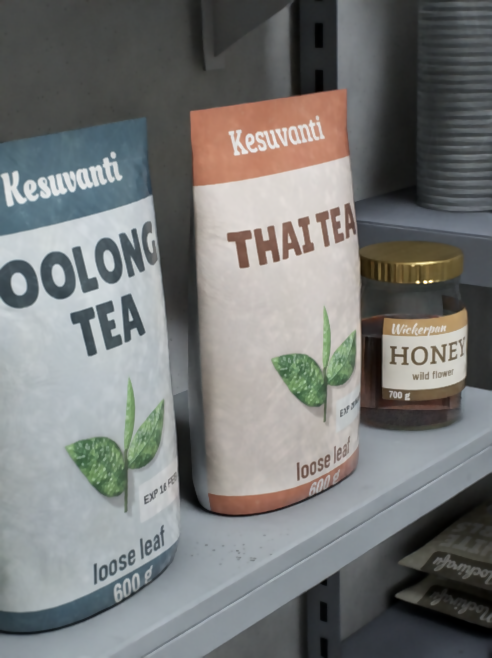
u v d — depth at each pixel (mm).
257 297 773
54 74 907
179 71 1007
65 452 653
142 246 705
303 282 798
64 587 670
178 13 996
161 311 721
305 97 817
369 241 1107
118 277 681
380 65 1225
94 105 942
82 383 655
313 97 824
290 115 809
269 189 780
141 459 701
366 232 1107
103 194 686
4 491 646
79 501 662
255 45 1075
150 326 702
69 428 652
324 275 815
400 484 825
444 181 1133
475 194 1131
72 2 910
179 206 1031
